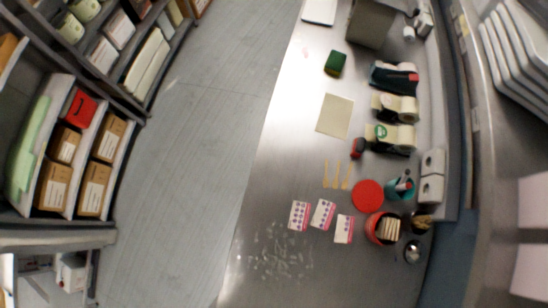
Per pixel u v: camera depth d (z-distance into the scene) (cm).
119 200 153.8
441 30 72.2
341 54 76.4
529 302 16.5
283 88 76.1
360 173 69.1
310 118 73.4
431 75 75.9
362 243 63.9
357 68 78.6
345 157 70.4
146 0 123.9
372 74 74.6
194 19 184.9
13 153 71.6
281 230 65.0
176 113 171.4
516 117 23.6
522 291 15.3
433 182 58.7
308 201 67.1
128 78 133.8
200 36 191.5
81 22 86.9
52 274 132.9
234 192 156.8
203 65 182.6
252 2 203.2
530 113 24.0
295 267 62.3
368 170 69.4
